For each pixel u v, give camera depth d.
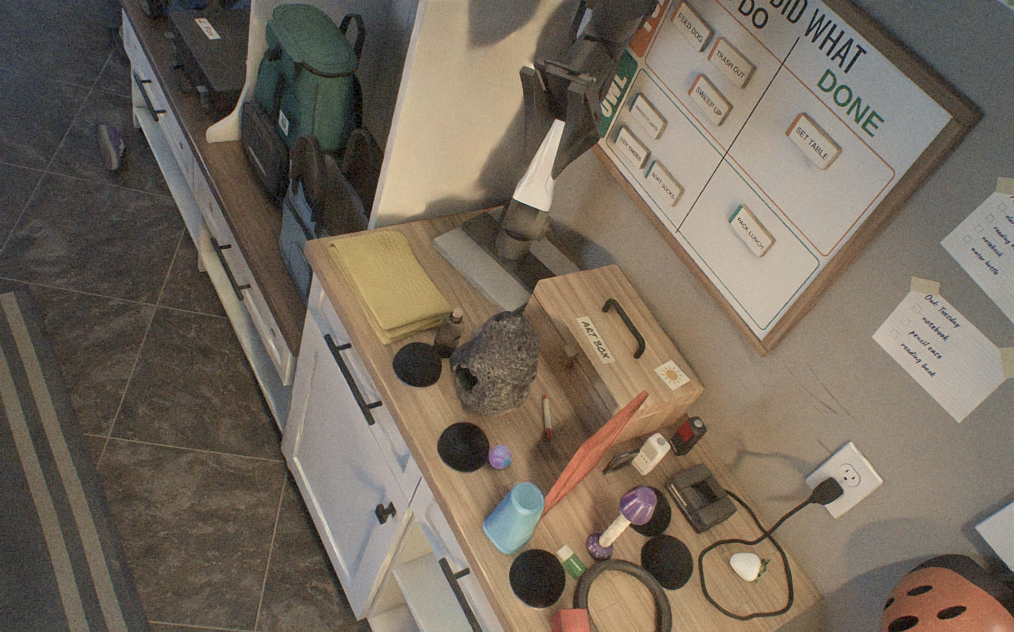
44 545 1.740
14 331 2.027
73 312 2.114
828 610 1.274
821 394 1.190
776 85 1.114
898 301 1.058
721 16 1.163
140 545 1.803
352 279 1.372
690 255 1.317
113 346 2.087
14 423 1.884
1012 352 0.952
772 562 1.285
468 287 1.463
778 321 1.197
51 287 2.141
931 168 0.971
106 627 1.678
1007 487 0.995
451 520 1.182
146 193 2.434
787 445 1.265
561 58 1.258
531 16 1.313
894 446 1.112
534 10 1.306
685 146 1.273
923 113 0.959
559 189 1.587
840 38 1.022
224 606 1.775
